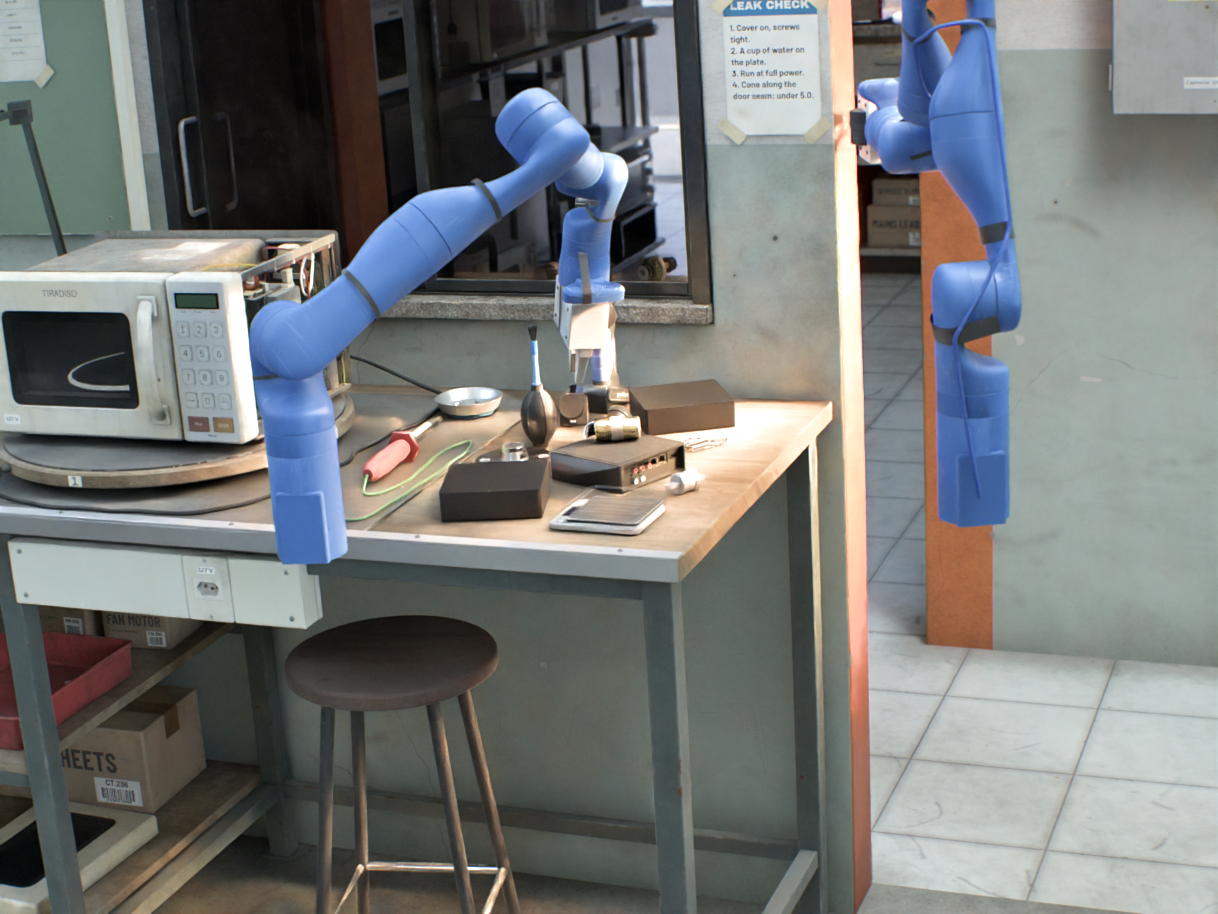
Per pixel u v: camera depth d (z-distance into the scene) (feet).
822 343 10.660
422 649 10.286
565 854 12.261
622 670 11.721
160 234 11.107
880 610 15.999
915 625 15.653
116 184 11.968
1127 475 14.294
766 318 10.736
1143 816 12.447
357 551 9.198
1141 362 14.012
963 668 14.810
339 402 10.790
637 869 12.098
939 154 8.498
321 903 10.375
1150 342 13.945
